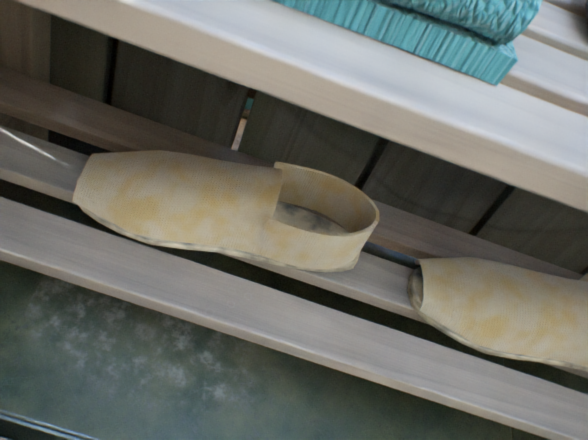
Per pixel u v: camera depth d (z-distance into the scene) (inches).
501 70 10.24
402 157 24.75
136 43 9.25
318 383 23.85
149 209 18.00
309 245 18.59
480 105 9.85
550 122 10.22
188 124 25.45
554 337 19.48
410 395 24.81
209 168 18.91
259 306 18.45
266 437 21.69
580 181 9.63
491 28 9.64
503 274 20.37
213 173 18.71
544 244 26.76
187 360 22.76
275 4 10.00
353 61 9.53
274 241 18.68
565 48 13.18
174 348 22.93
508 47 10.28
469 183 25.09
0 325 21.42
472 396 18.66
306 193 20.86
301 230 18.13
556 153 9.57
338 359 18.06
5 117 21.94
